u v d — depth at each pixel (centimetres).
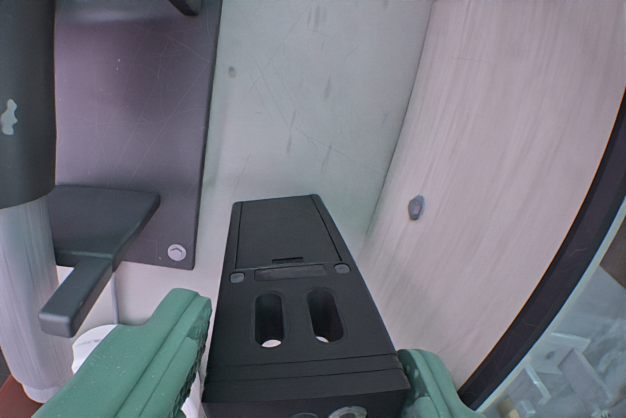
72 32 11.1
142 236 17.3
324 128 13.5
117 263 10.9
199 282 19.5
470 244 8.1
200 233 17.5
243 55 11.9
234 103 13.3
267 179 15.3
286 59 11.8
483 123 7.3
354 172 14.5
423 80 10.6
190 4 8.8
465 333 7.9
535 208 5.6
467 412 5.3
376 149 13.7
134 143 14.2
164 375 5.4
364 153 13.9
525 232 5.9
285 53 11.7
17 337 9.5
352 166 14.3
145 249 17.7
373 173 14.4
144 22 10.8
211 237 17.6
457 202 8.8
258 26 11.1
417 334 10.5
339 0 9.9
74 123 13.7
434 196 10.1
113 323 22.3
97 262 10.0
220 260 18.4
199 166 14.7
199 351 8.4
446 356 8.7
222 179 15.5
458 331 8.3
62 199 14.0
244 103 13.2
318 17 10.5
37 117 6.5
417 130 11.3
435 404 5.6
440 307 9.3
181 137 13.9
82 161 14.9
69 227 11.8
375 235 15.1
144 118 13.5
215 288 19.6
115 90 12.7
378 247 14.6
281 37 11.3
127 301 20.9
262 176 15.2
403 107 12.3
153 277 19.6
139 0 10.2
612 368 19.8
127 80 12.4
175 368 5.7
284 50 11.6
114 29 11.0
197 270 19.0
